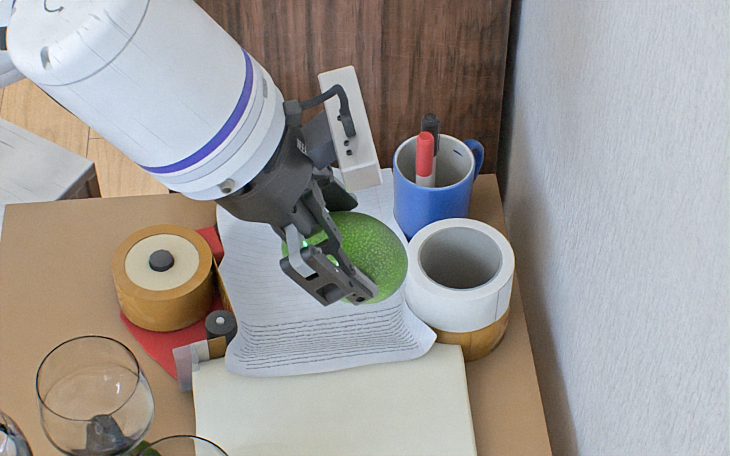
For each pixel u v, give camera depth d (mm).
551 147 1276
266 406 1211
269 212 874
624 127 987
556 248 1282
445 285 1316
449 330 1229
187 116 776
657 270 918
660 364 921
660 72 877
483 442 1202
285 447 1197
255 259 1345
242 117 803
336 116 871
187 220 1394
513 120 1484
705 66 777
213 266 1306
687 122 823
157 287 1263
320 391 1217
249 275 1333
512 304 1313
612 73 1012
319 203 904
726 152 749
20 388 1245
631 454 1016
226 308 1287
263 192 858
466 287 1317
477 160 1377
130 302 1267
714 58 758
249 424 1208
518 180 1477
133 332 1289
